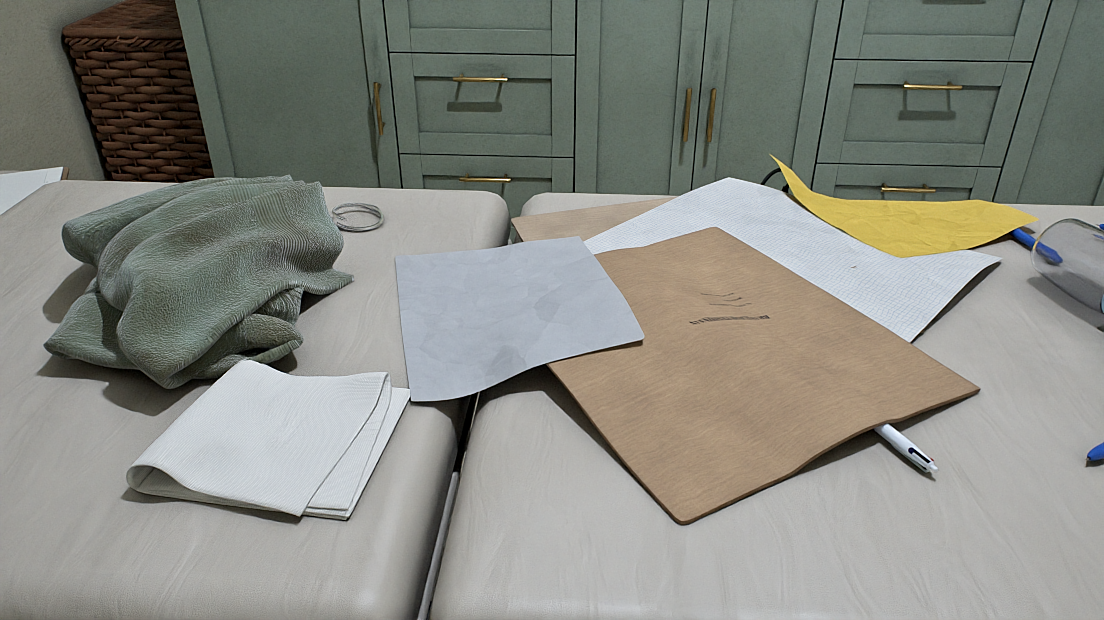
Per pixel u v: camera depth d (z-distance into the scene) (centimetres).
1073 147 206.9
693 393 73.0
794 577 58.1
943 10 192.7
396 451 69.1
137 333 73.2
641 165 216.5
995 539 61.0
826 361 77.4
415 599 60.9
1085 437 70.5
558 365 74.8
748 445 68.6
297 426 70.7
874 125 207.3
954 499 64.4
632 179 218.7
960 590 57.1
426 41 203.1
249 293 79.3
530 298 86.8
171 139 234.2
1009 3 191.0
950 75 199.2
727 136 211.1
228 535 61.4
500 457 68.5
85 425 72.0
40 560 59.5
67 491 65.3
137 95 227.9
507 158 217.1
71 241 85.3
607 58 203.1
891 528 61.9
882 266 92.4
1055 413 73.2
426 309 87.7
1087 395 75.3
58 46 222.8
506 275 93.7
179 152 236.6
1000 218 102.8
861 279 90.3
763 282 89.8
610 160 216.4
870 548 60.3
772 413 70.7
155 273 75.8
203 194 86.5
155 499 64.5
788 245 98.0
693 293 84.2
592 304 81.5
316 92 212.2
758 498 64.5
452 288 91.4
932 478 66.3
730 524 62.2
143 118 231.2
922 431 71.1
